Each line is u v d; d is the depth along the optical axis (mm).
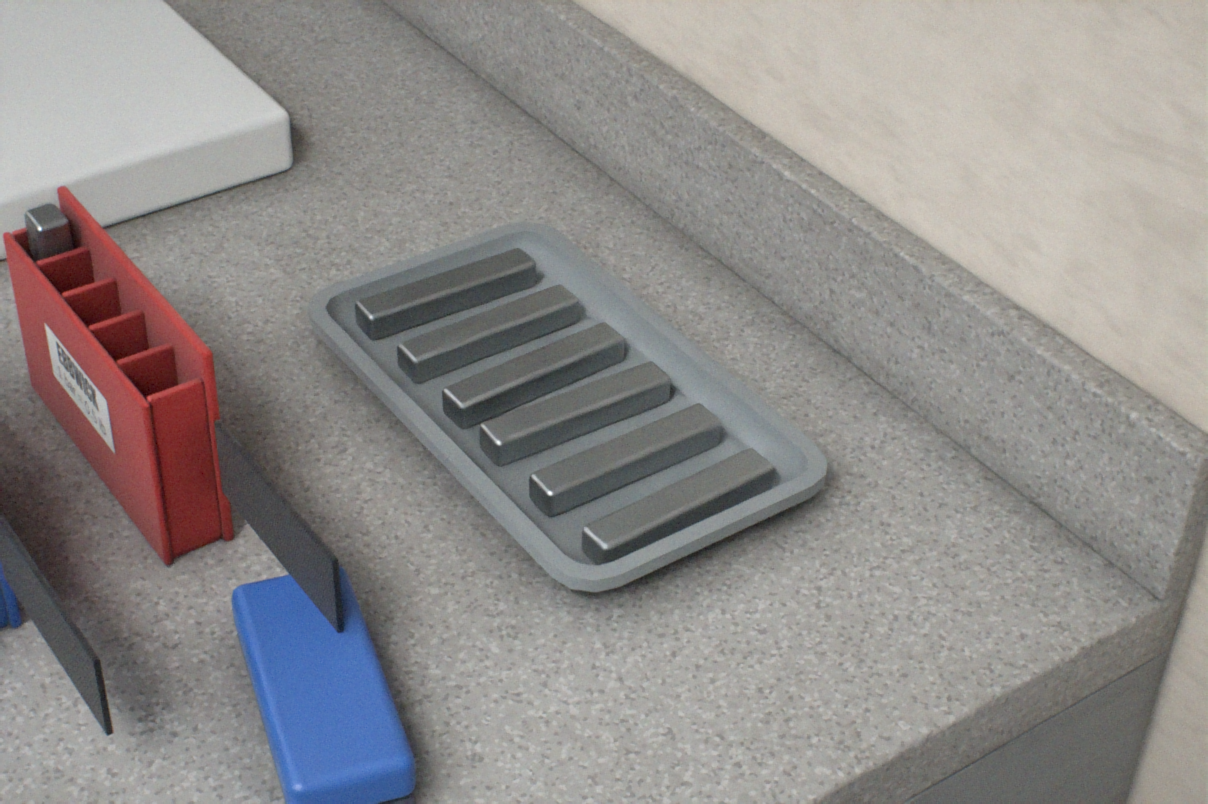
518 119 1181
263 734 783
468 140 1160
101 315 881
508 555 871
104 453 881
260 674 769
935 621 844
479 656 820
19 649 817
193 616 835
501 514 863
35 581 754
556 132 1164
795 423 952
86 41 1161
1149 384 850
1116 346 860
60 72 1130
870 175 964
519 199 1109
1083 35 814
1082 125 832
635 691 807
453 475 894
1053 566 875
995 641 836
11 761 768
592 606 846
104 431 867
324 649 779
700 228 1067
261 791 759
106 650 817
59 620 741
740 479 886
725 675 815
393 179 1122
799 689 810
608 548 849
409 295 995
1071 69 826
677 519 868
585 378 970
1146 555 855
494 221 1090
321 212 1092
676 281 1047
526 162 1141
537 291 1029
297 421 943
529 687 807
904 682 815
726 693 807
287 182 1117
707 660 822
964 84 885
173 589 848
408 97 1199
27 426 934
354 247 1065
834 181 979
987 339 896
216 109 1101
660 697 804
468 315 1010
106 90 1115
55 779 761
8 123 1082
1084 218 850
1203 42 762
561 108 1149
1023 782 869
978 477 923
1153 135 800
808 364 991
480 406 931
